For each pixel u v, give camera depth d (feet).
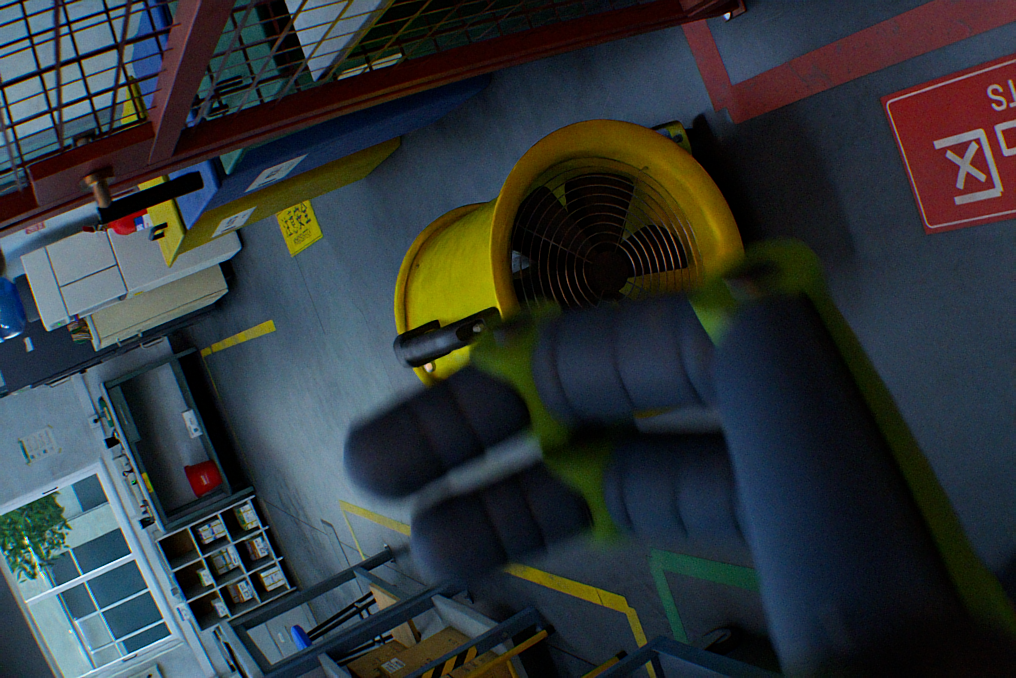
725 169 4.131
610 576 6.739
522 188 3.563
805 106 3.567
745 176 4.036
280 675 8.861
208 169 4.616
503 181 5.908
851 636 0.179
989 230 3.012
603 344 0.373
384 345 9.105
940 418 3.533
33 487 20.631
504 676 8.302
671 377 0.356
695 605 5.823
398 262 7.967
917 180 3.216
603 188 3.994
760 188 3.984
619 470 0.394
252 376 15.964
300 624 21.598
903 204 3.325
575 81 4.843
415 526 0.416
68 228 12.027
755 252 0.361
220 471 21.277
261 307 13.273
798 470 0.231
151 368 20.528
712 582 5.543
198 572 21.307
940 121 3.019
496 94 5.572
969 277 3.168
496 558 0.405
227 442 22.548
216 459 21.196
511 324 0.421
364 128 5.208
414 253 4.680
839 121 3.445
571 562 7.245
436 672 7.848
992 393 3.248
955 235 3.158
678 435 0.390
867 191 3.460
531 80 5.192
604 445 0.407
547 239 3.759
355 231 8.610
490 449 0.412
